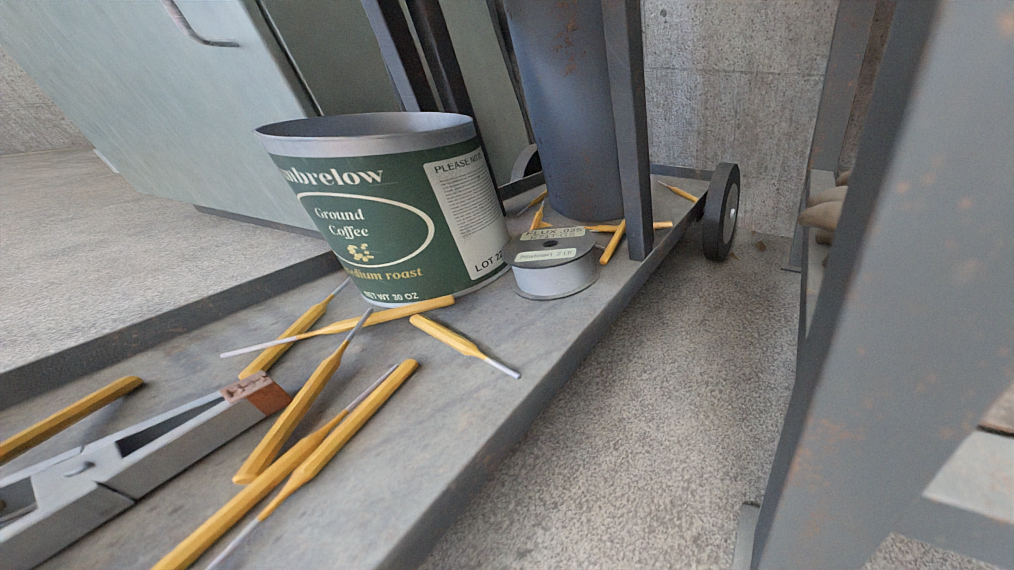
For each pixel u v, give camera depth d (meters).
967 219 0.072
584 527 0.284
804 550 0.174
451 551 0.267
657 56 0.672
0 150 1.105
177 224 0.728
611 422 0.368
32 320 0.466
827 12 0.563
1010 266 0.075
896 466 0.120
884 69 0.093
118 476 0.177
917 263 0.080
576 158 0.465
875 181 0.081
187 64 0.464
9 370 0.225
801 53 0.602
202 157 0.573
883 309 0.089
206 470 0.200
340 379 0.259
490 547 0.270
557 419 0.369
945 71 0.061
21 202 0.792
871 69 0.586
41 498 0.165
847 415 0.113
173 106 0.522
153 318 0.274
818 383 0.111
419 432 0.225
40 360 0.234
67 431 0.217
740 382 0.422
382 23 0.358
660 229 0.516
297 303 0.334
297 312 0.322
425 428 0.228
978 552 0.141
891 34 0.092
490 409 0.242
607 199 0.505
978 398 0.095
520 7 0.382
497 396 0.251
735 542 0.277
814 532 0.161
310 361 0.272
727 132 0.709
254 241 0.677
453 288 0.344
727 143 0.721
